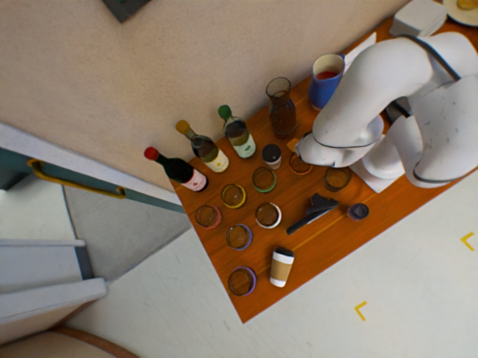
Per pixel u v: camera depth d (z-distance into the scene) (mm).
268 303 668
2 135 454
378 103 297
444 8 723
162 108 630
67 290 1491
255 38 610
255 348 1393
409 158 441
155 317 1603
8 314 1160
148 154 553
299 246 691
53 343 1510
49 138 525
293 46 711
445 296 1235
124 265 1780
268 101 875
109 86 504
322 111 393
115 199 1985
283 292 666
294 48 720
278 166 770
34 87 430
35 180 2309
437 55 257
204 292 1566
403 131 453
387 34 819
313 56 803
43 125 495
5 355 1328
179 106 657
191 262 1650
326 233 682
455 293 1228
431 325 1215
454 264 1264
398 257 1339
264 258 707
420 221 1363
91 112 530
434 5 735
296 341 1349
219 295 1535
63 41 398
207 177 839
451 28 765
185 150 841
